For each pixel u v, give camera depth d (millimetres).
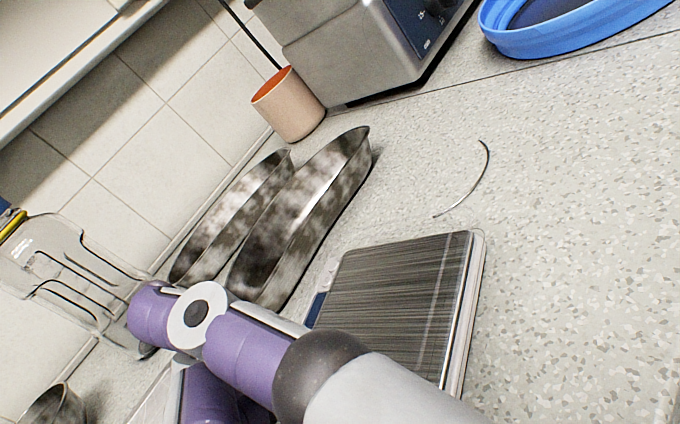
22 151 508
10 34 450
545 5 376
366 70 447
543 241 216
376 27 392
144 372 413
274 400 83
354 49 431
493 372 187
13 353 516
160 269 603
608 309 173
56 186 531
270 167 514
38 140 517
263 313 99
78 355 551
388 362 81
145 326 112
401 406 67
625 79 255
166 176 611
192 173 634
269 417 151
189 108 624
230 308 101
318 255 349
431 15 422
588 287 184
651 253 177
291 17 443
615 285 177
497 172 275
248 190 522
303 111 551
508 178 264
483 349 197
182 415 88
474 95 360
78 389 497
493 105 330
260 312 99
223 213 515
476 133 320
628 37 280
